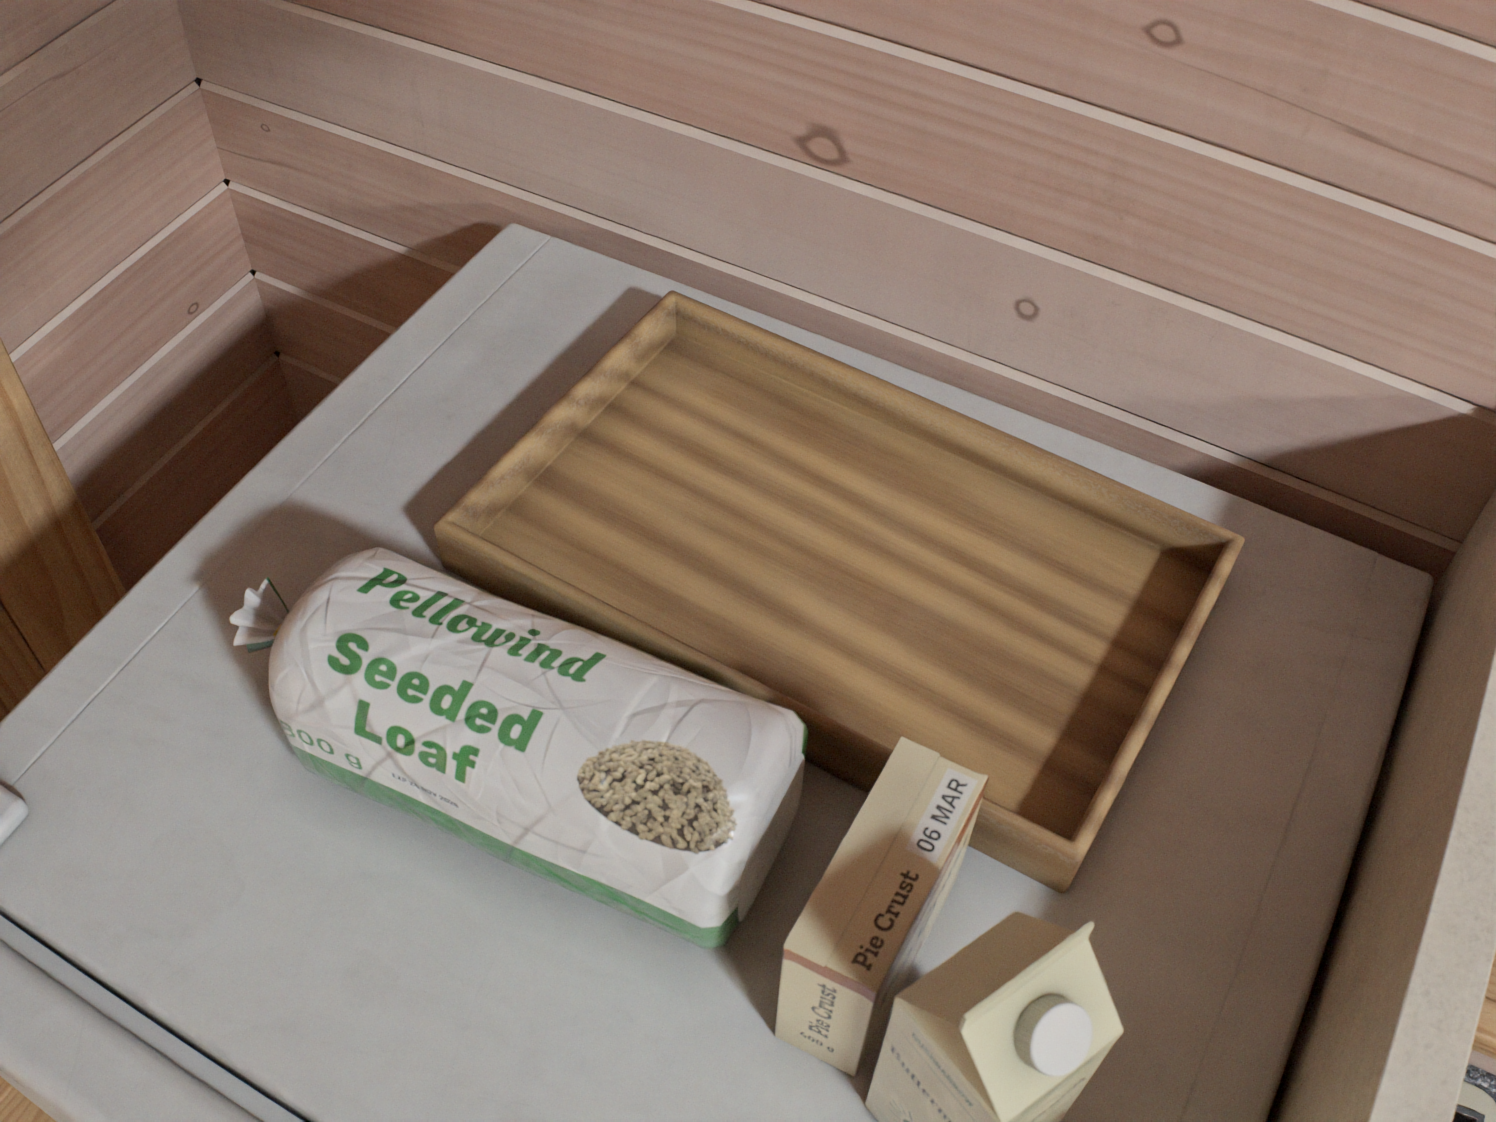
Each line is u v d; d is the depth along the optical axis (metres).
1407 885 0.688
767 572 0.925
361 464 0.989
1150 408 1.018
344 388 1.036
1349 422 0.939
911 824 0.689
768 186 1.048
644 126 1.065
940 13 0.876
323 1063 0.721
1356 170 0.811
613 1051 0.731
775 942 0.773
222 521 0.953
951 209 0.982
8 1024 0.729
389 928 0.771
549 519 0.948
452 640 0.746
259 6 1.176
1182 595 0.921
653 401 1.021
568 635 0.756
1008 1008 0.561
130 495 1.438
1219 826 0.824
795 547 0.938
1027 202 0.946
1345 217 0.836
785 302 1.125
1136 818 0.827
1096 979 0.581
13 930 0.777
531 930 0.774
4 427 1.185
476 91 1.125
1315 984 0.801
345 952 0.761
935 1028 0.583
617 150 1.097
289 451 0.995
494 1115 0.707
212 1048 0.724
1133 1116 0.714
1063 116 0.886
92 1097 0.707
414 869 0.795
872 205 1.013
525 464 0.952
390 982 0.751
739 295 1.145
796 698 0.864
